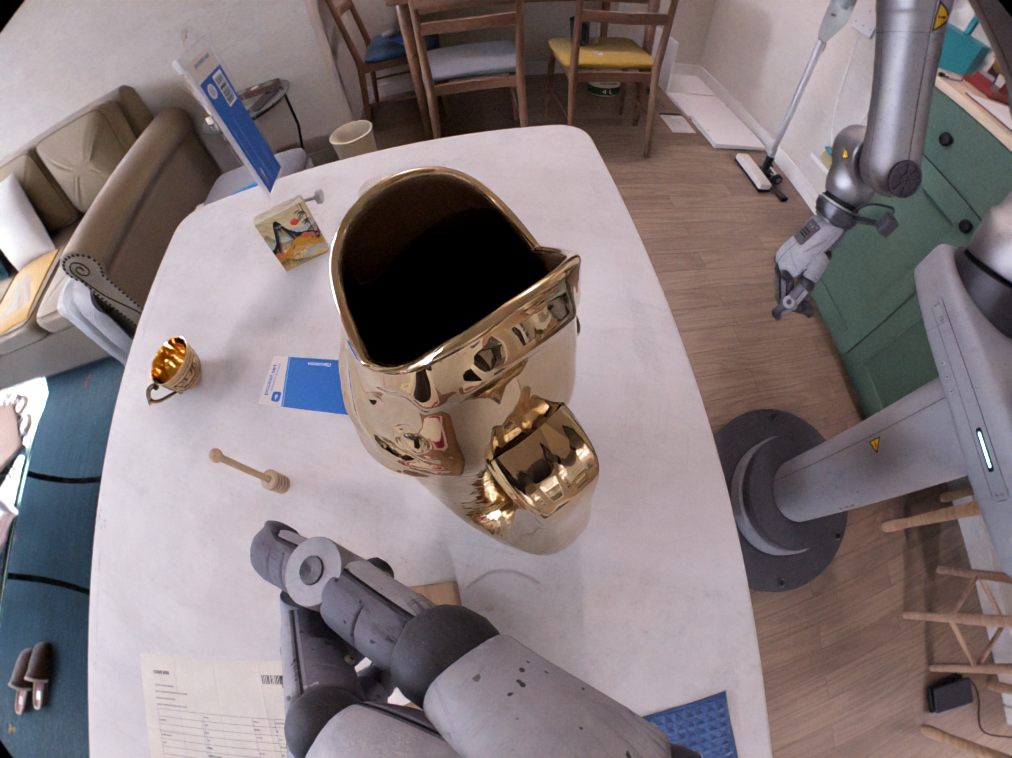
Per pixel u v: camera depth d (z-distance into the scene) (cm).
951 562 85.3
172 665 28.2
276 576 9.0
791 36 122.1
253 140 37.6
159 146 108.5
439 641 6.7
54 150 92.9
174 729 25.2
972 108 46.8
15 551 97.6
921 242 72.1
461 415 11.0
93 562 32.4
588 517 23.4
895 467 50.2
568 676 6.3
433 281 20.1
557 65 201.5
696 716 25.9
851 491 62.2
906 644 77.6
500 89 198.7
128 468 37.6
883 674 75.3
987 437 29.1
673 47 168.4
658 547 32.9
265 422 39.5
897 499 97.2
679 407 38.1
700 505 34.1
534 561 33.1
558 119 181.0
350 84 164.3
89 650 27.9
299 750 5.1
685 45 188.3
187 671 28.1
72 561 97.5
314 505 35.7
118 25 82.6
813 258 44.1
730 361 121.2
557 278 8.3
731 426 107.6
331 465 37.3
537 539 21.7
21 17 63.7
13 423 75.0
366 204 10.1
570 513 17.2
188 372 38.7
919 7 17.7
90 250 82.6
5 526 60.6
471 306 22.8
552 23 176.2
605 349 41.1
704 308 129.7
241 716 26.6
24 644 81.8
